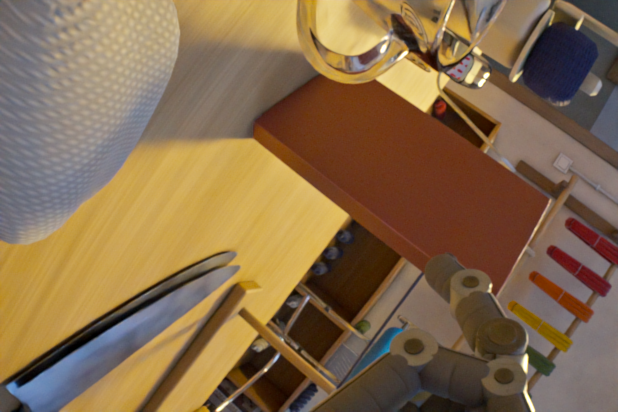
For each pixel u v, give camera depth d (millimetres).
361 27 301
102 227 197
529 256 2030
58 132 103
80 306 214
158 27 121
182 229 262
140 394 358
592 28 466
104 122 113
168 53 129
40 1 88
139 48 116
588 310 1858
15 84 92
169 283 279
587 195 2206
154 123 190
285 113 264
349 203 239
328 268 2280
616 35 450
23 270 165
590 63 422
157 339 322
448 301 171
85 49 99
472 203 245
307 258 550
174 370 384
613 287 2069
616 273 2081
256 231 362
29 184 105
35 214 112
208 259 317
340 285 2361
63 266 187
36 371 203
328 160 248
